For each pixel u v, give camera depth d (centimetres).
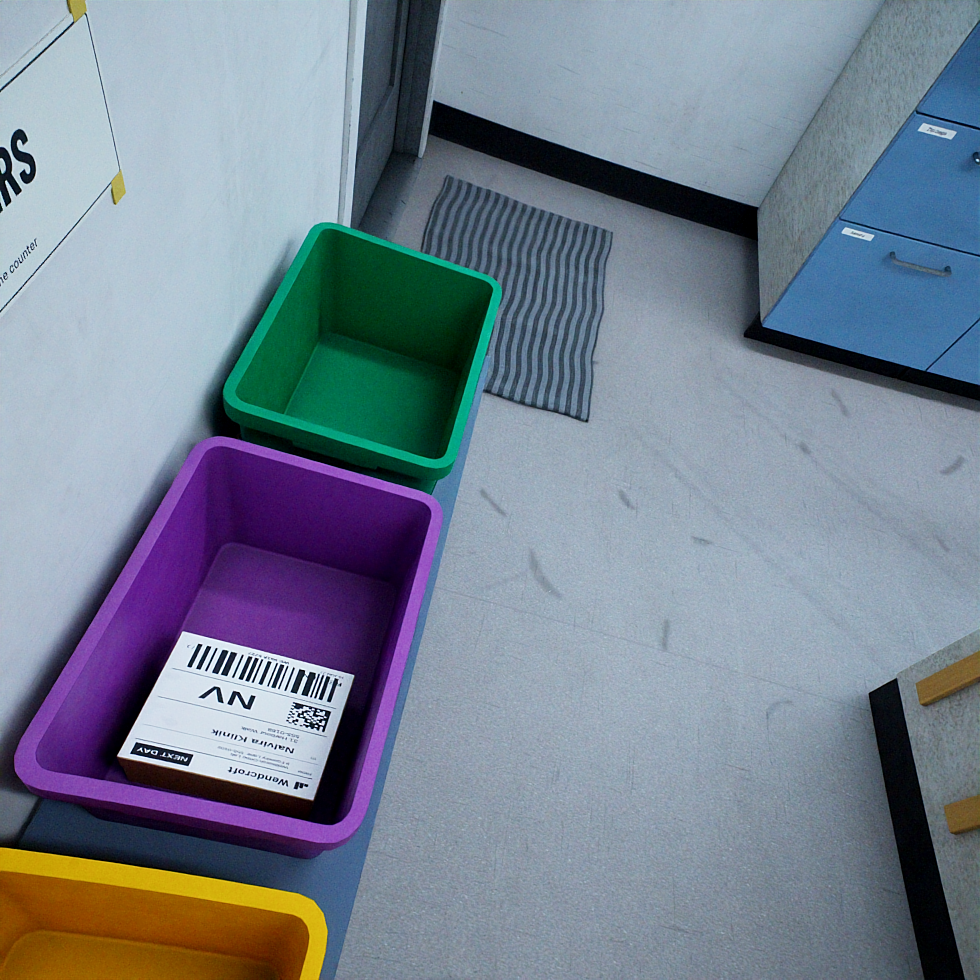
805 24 220.2
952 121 178.8
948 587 196.6
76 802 70.3
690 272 249.3
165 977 79.5
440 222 232.6
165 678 86.1
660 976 132.4
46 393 62.2
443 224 232.6
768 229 242.8
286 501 97.9
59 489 68.7
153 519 84.3
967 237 196.8
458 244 229.2
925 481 217.1
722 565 184.2
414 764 141.2
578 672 159.2
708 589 179.2
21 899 71.5
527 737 148.9
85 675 75.2
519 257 232.5
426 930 127.7
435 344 131.2
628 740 153.5
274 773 83.0
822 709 168.2
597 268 237.8
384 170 240.6
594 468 192.4
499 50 236.1
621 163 255.0
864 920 145.8
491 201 244.9
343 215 149.8
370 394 127.5
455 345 130.6
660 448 201.8
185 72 72.0
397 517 96.8
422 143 245.9
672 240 257.1
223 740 83.8
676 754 154.3
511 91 244.0
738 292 248.9
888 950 144.1
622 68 234.2
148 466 87.2
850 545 197.3
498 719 149.5
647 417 207.3
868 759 164.1
